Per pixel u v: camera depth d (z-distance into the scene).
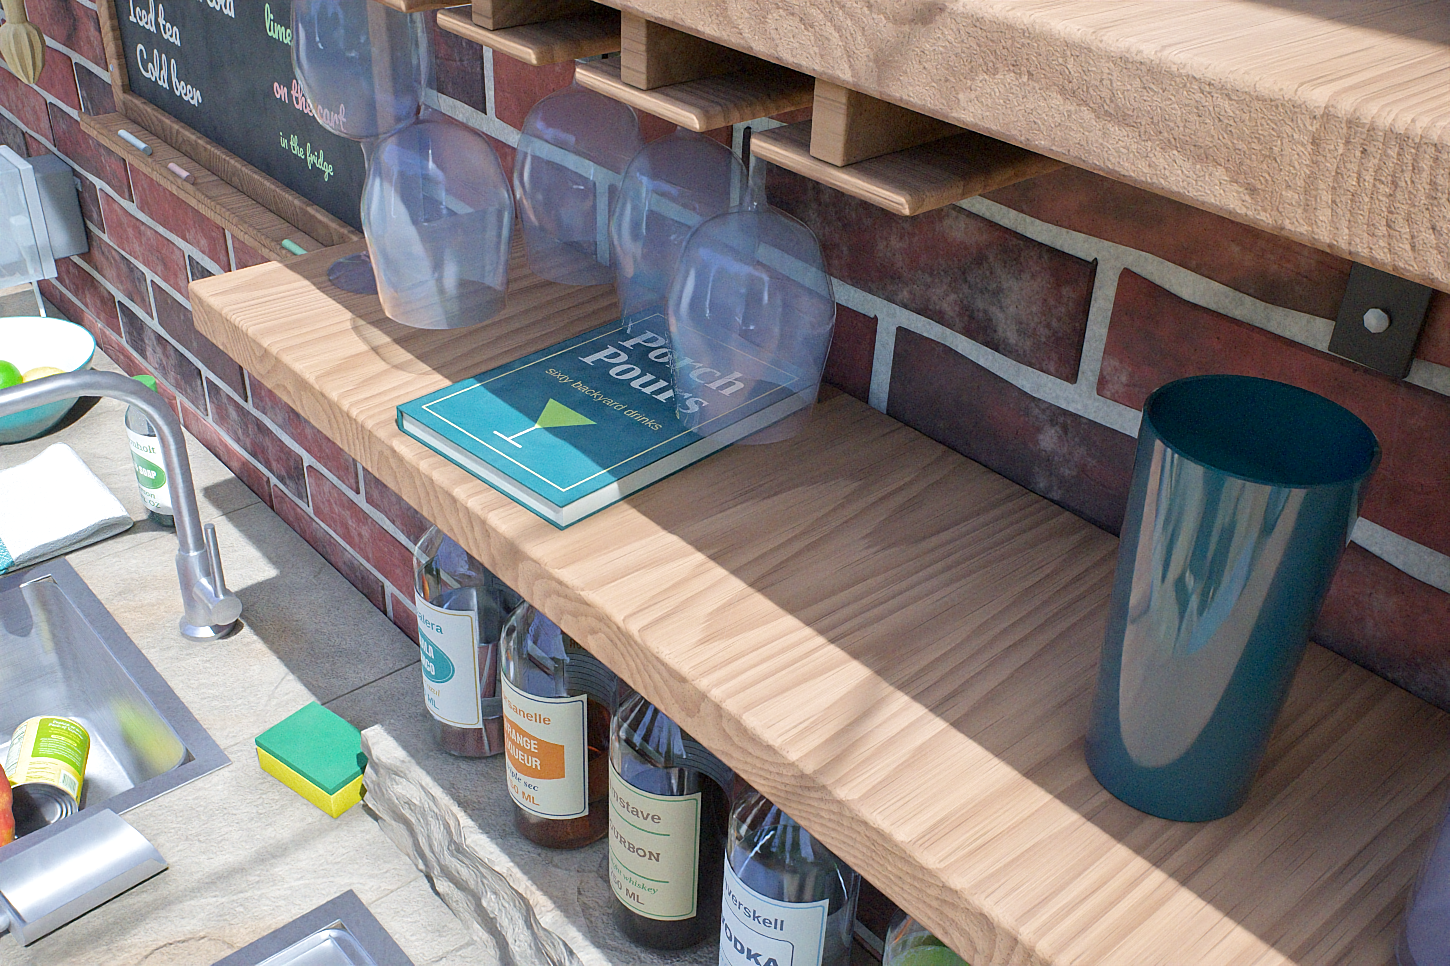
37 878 1.116
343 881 1.147
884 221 0.736
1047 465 0.708
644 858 0.914
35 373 1.726
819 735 0.552
